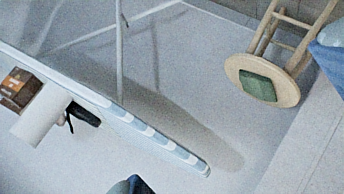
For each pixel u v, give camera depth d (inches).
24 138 56.64
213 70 77.64
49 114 58.24
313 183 59.93
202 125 73.15
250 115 72.47
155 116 75.46
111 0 89.38
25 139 56.68
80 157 74.37
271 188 60.45
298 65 66.55
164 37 82.81
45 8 91.56
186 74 78.23
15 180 74.52
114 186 3.66
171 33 82.95
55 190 72.40
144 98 77.48
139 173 71.21
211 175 68.96
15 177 74.78
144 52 82.02
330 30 3.22
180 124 73.94
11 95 62.15
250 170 68.24
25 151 76.76
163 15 85.26
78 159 74.26
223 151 70.43
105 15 87.83
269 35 69.29
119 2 69.90
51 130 77.79
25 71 64.10
